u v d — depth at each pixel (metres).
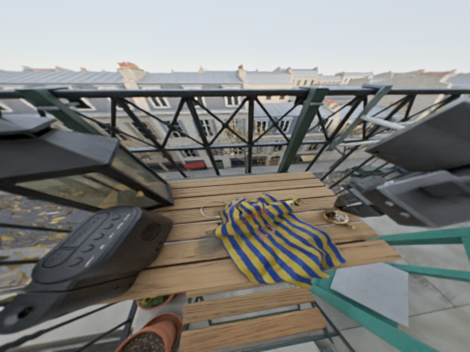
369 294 0.484
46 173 0.143
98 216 0.174
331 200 0.323
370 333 0.545
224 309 0.337
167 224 0.239
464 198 0.072
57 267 0.127
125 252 0.157
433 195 0.074
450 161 0.105
